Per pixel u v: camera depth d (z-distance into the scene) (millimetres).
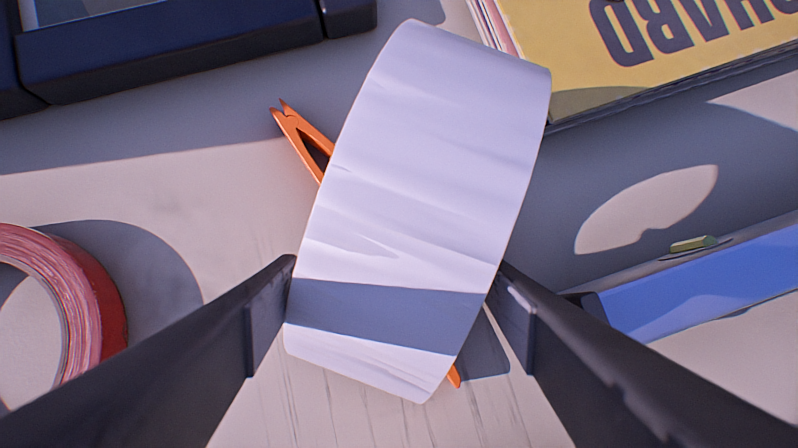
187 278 193
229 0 197
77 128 204
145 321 188
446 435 186
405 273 85
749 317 203
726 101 225
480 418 188
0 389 180
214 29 193
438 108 88
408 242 84
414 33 100
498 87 93
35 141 201
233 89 212
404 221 84
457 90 90
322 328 95
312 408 185
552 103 191
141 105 208
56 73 186
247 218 200
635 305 149
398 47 94
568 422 60
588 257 205
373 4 203
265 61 216
